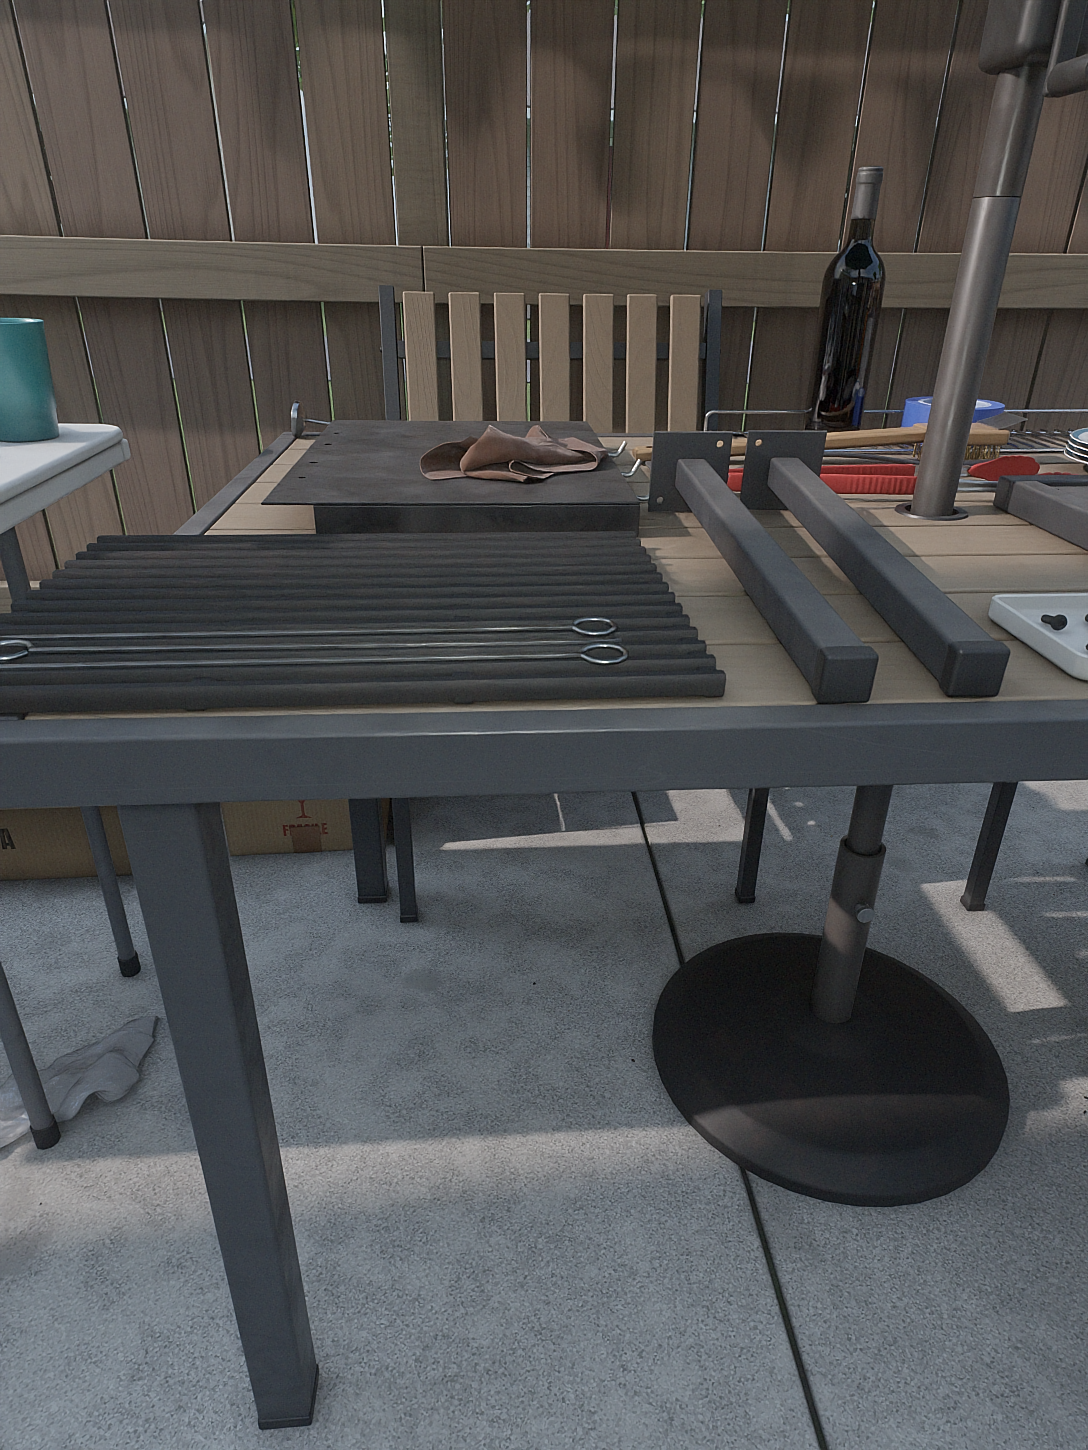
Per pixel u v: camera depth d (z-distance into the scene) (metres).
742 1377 0.879
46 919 1.459
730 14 1.518
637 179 1.612
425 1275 0.960
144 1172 1.063
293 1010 1.290
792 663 0.561
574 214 1.630
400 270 1.615
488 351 1.553
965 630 0.526
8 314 1.639
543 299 1.531
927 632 0.541
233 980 0.611
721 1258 0.981
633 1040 1.249
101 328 1.659
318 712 0.494
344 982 1.341
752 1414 0.852
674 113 1.573
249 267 1.596
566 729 0.478
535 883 1.558
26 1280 0.953
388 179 1.585
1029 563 0.753
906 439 1.100
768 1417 0.850
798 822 1.739
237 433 1.756
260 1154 0.677
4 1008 0.995
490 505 0.784
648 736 0.482
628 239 1.653
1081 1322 0.932
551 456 0.901
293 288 1.615
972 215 0.786
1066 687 0.535
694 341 1.573
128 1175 1.060
